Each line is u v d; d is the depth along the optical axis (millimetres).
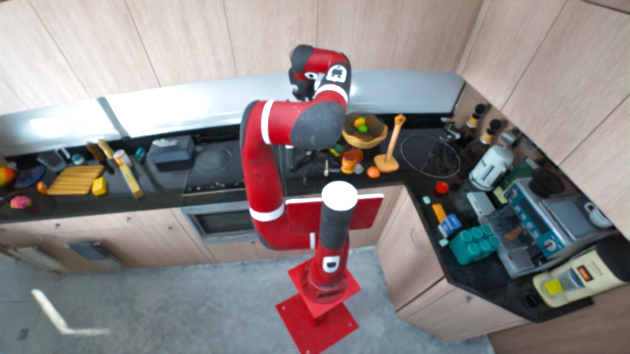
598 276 677
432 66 1203
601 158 607
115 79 1032
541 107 786
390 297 1782
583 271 725
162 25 899
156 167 1439
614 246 687
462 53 1152
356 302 1774
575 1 601
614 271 630
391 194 1473
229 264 1969
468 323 1183
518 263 956
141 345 1529
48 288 1749
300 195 1342
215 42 995
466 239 988
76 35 852
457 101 1663
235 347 1561
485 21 966
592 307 880
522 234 1019
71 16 796
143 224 1392
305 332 1627
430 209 1233
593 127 620
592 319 878
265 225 730
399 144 1569
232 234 1610
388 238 1726
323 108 501
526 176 1048
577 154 679
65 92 1023
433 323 1405
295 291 1835
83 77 990
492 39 951
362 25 1015
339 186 573
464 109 1602
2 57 840
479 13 989
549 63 726
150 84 1088
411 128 1688
